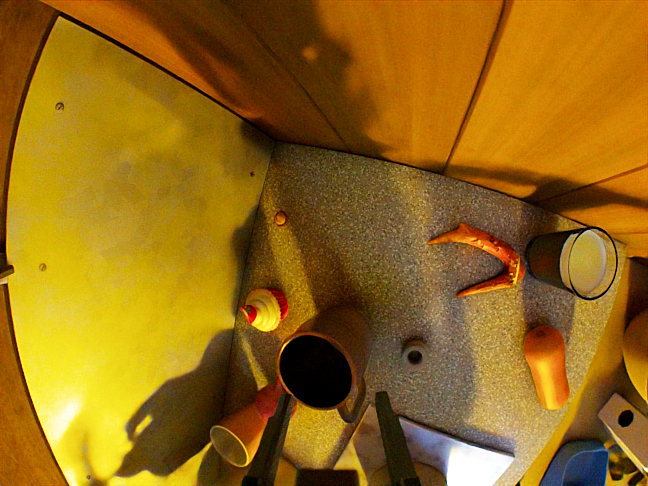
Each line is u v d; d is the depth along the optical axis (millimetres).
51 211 124
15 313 99
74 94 115
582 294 169
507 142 161
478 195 295
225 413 455
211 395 402
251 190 381
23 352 103
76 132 128
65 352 146
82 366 164
